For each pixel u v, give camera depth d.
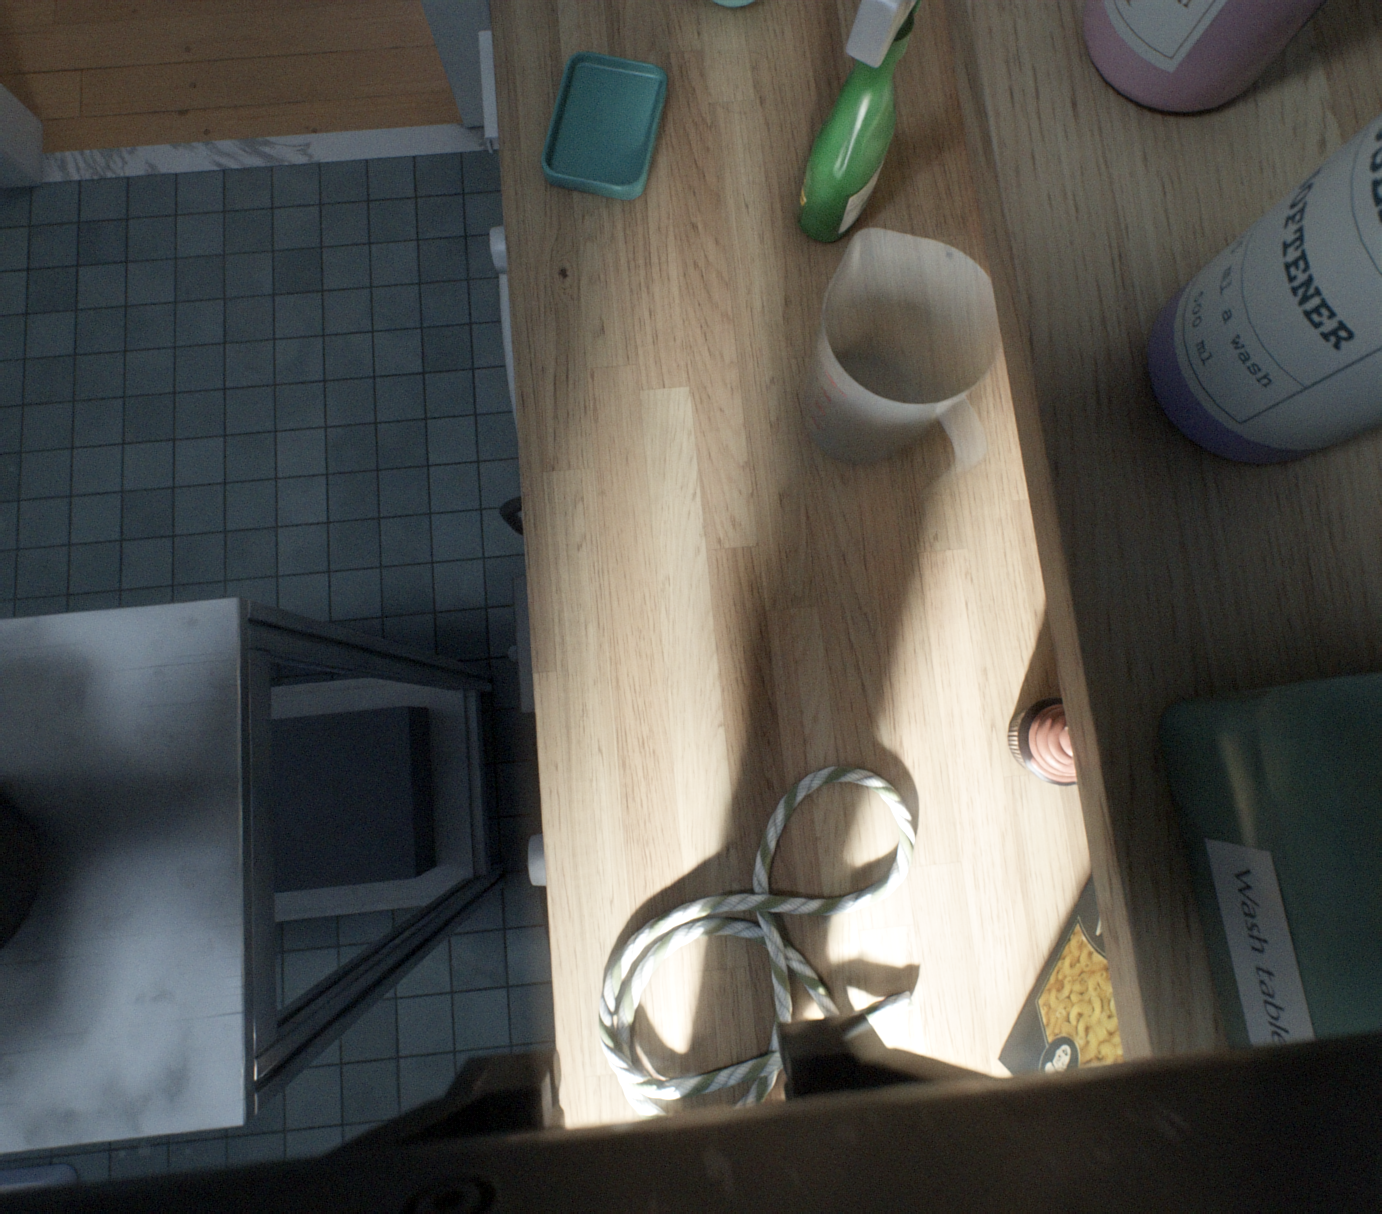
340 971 0.811
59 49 1.709
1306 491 0.290
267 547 1.540
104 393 1.586
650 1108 0.556
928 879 0.593
